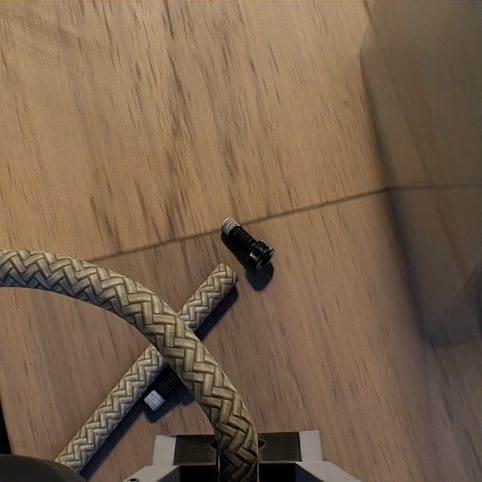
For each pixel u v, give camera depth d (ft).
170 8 1.591
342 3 1.608
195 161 1.517
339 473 0.883
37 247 1.466
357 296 1.467
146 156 1.516
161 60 1.563
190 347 0.923
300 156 1.527
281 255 1.480
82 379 1.413
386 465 1.398
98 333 1.433
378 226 1.500
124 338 1.433
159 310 0.927
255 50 1.576
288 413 1.413
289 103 1.552
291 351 1.439
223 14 1.592
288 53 1.577
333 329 1.451
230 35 1.582
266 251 1.444
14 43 1.560
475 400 1.430
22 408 1.397
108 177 1.503
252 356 1.434
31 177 1.497
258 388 1.421
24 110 1.528
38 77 1.545
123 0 1.591
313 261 1.479
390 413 1.419
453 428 1.417
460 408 1.426
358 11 1.605
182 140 1.526
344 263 1.481
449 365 1.443
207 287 1.430
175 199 1.498
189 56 1.568
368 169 1.526
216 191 1.504
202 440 0.941
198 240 1.481
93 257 1.466
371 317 1.459
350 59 1.579
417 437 1.411
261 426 1.406
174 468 0.901
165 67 1.560
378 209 1.508
